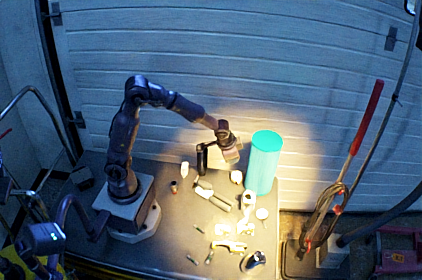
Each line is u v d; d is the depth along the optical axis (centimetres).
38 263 47.8
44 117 162.6
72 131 160.2
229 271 102.4
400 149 142.0
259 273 101.6
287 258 153.7
